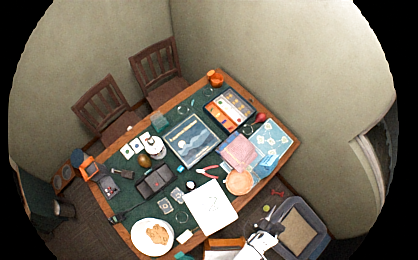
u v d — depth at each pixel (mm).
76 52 986
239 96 1222
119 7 976
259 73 1092
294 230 1406
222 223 921
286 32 713
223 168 1056
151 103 1585
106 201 948
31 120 914
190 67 1816
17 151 790
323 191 1192
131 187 997
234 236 1512
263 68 1032
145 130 1153
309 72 760
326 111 804
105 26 1027
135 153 1088
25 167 994
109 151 1089
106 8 897
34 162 1147
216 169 1055
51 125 1194
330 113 784
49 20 509
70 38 844
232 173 1033
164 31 1513
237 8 835
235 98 1252
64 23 688
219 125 1150
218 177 1035
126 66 1520
